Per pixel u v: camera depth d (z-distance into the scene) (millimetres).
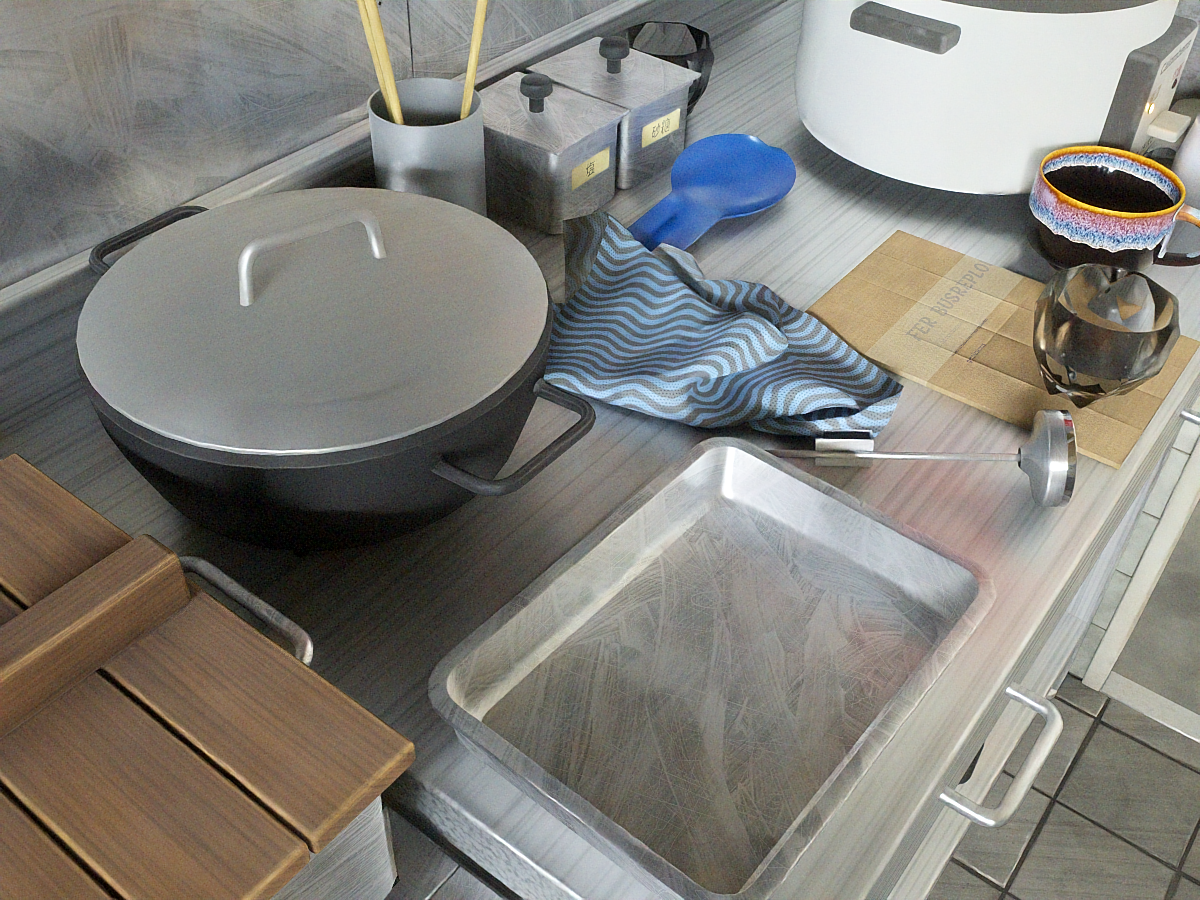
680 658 612
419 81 859
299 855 414
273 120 829
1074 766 1517
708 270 897
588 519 692
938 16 874
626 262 879
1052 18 856
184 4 733
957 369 804
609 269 879
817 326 831
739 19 1246
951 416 773
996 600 653
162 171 773
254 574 652
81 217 739
